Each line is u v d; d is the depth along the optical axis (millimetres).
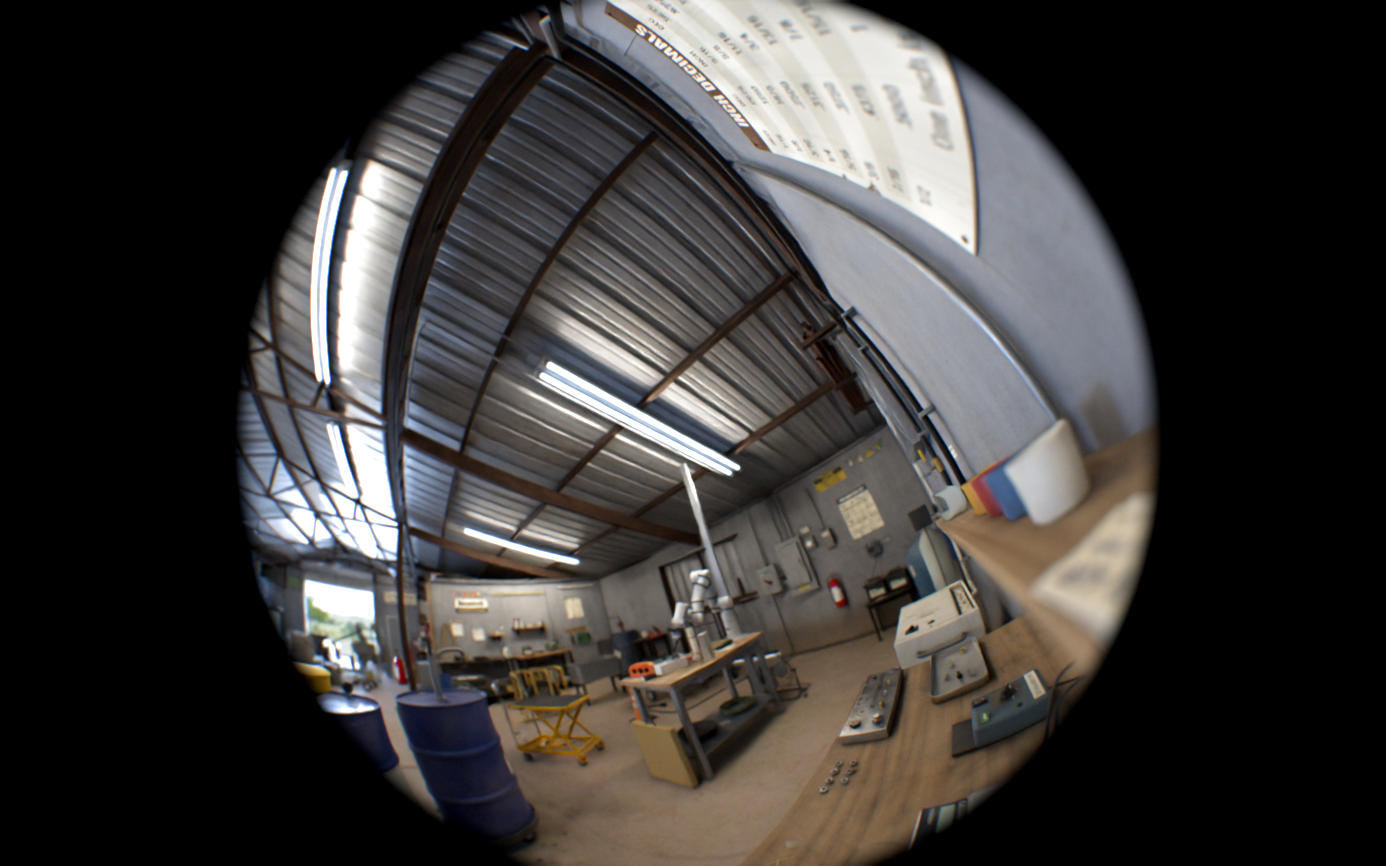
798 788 792
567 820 619
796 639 3533
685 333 2241
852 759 318
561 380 2243
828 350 1941
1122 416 71
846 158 269
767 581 3957
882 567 3084
